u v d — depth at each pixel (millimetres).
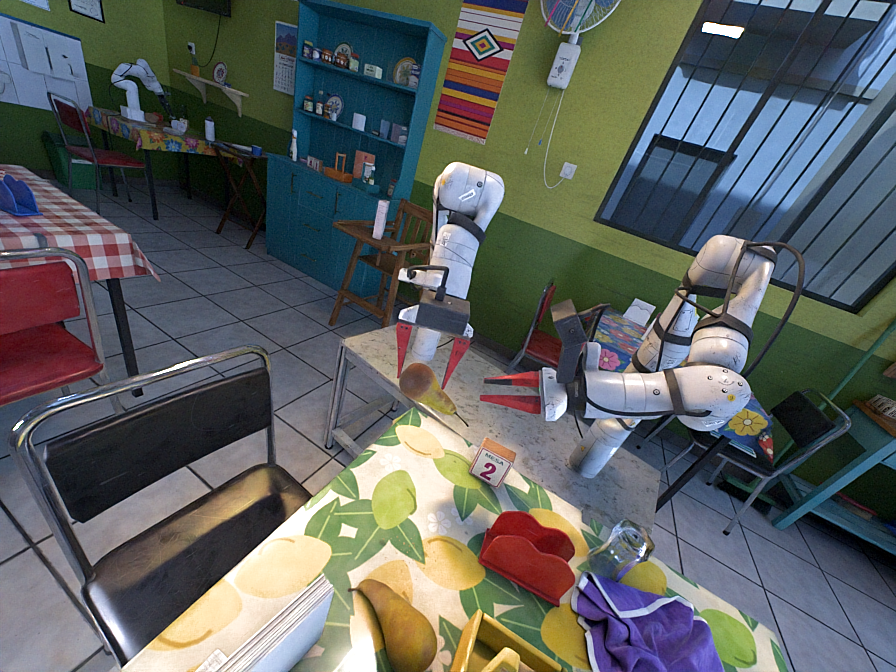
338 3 2293
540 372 586
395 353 1297
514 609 503
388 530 548
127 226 2859
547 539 546
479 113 2316
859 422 1833
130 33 3232
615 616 516
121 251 1157
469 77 2271
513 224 2459
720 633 563
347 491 585
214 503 782
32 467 480
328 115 2713
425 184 2671
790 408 1736
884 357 1797
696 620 559
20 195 1072
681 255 2058
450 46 2267
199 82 3363
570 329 452
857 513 1957
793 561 1798
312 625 358
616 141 2022
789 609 1535
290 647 339
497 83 2207
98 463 529
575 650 480
